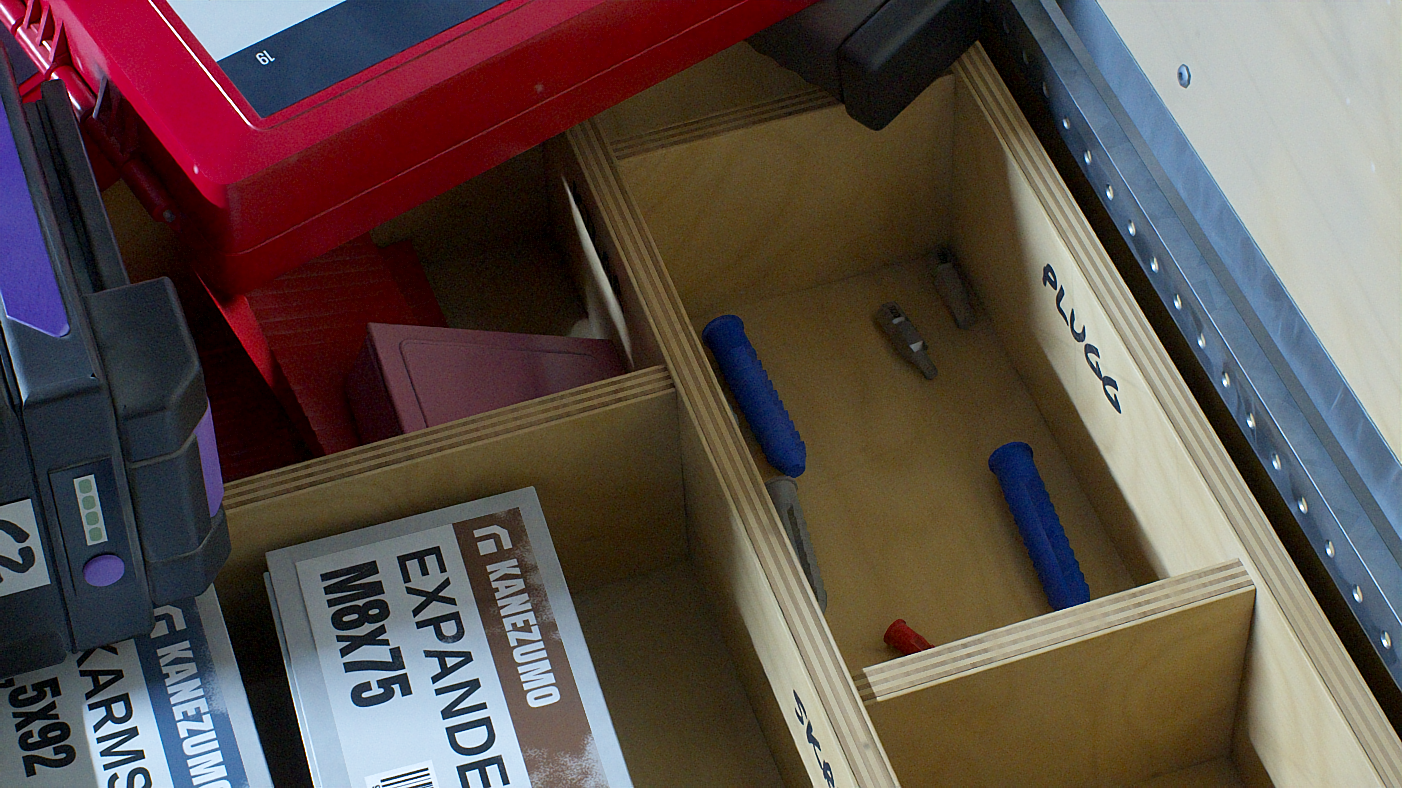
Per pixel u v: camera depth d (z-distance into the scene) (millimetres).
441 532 626
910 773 602
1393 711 582
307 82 607
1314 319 597
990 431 706
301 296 699
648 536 671
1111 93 1091
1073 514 687
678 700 656
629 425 641
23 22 638
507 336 689
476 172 644
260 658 658
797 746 610
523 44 620
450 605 613
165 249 719
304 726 595
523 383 679
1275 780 613
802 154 705
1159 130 649
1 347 546
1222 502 605
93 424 546
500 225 750
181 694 598
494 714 593
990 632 589
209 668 602
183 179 604
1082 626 589
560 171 716
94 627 587
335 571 620
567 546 664
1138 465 647
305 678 602
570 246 733
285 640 609
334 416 677
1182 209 1048
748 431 709
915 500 692
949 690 584
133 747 589
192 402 557
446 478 634
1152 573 658
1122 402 646
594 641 668
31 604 575
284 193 604
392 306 711
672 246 714
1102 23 668
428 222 741
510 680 599
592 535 664
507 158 648
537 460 639
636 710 654
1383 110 560
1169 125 644
